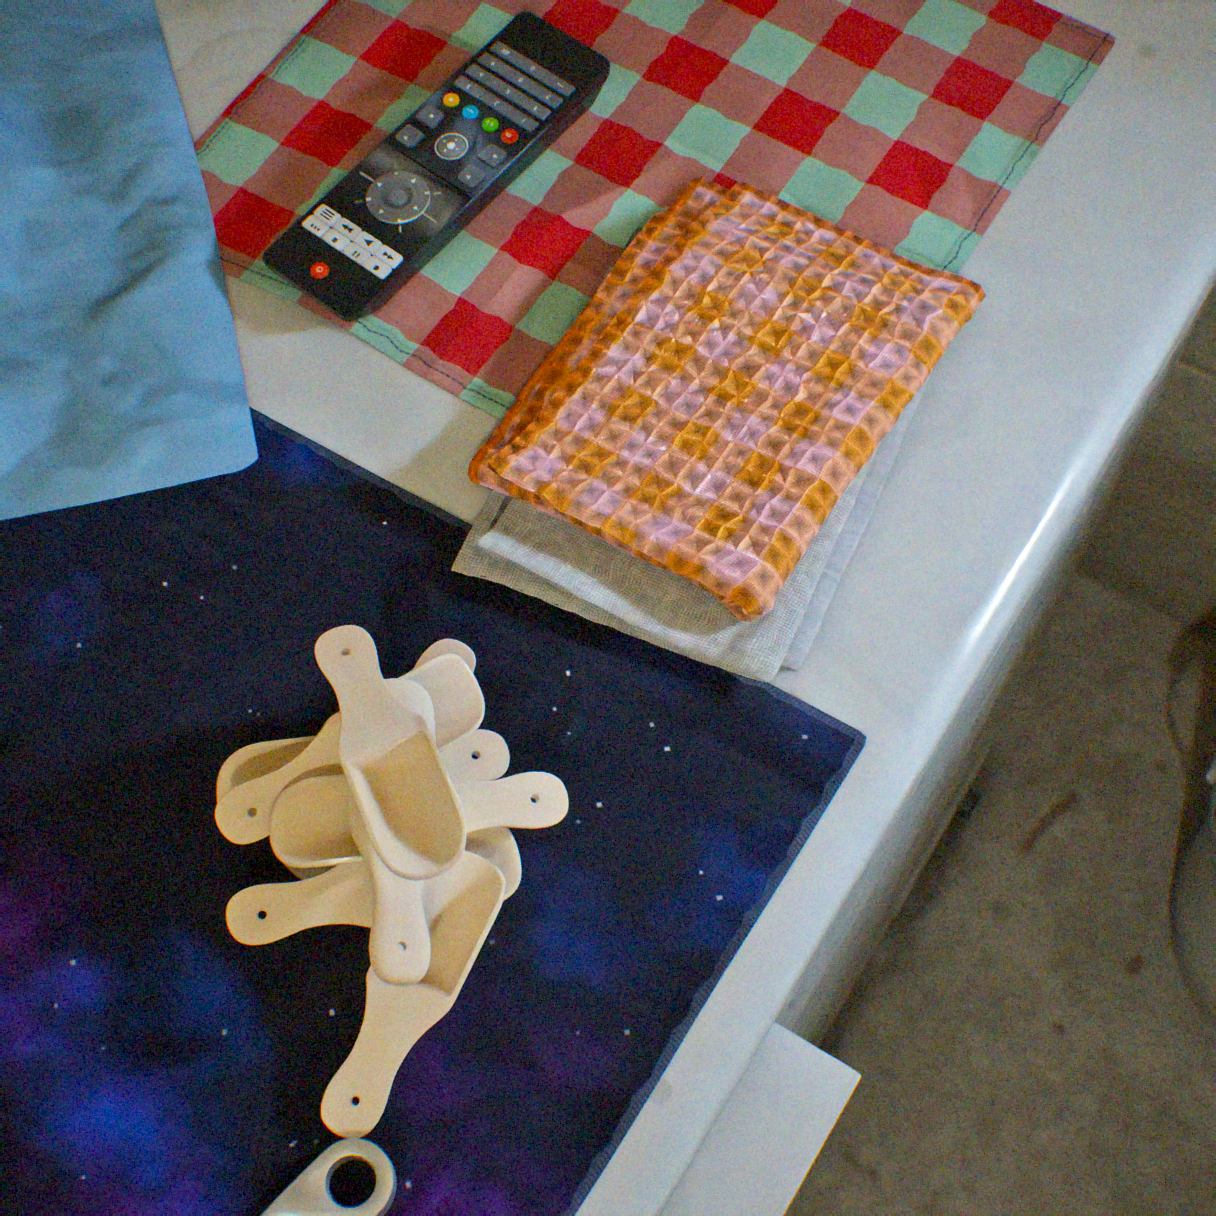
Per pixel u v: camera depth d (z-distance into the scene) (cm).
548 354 70.2
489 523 66.3
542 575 64.2
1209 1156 138.9
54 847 61.4
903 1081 141.9
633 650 64.4
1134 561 154.8
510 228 73.0
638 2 78.5
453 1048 58.0
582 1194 55.9
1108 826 151.2
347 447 68.5
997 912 147.9
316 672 64.2
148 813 61.9
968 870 149.6
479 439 68.6
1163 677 157.3
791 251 70.5
